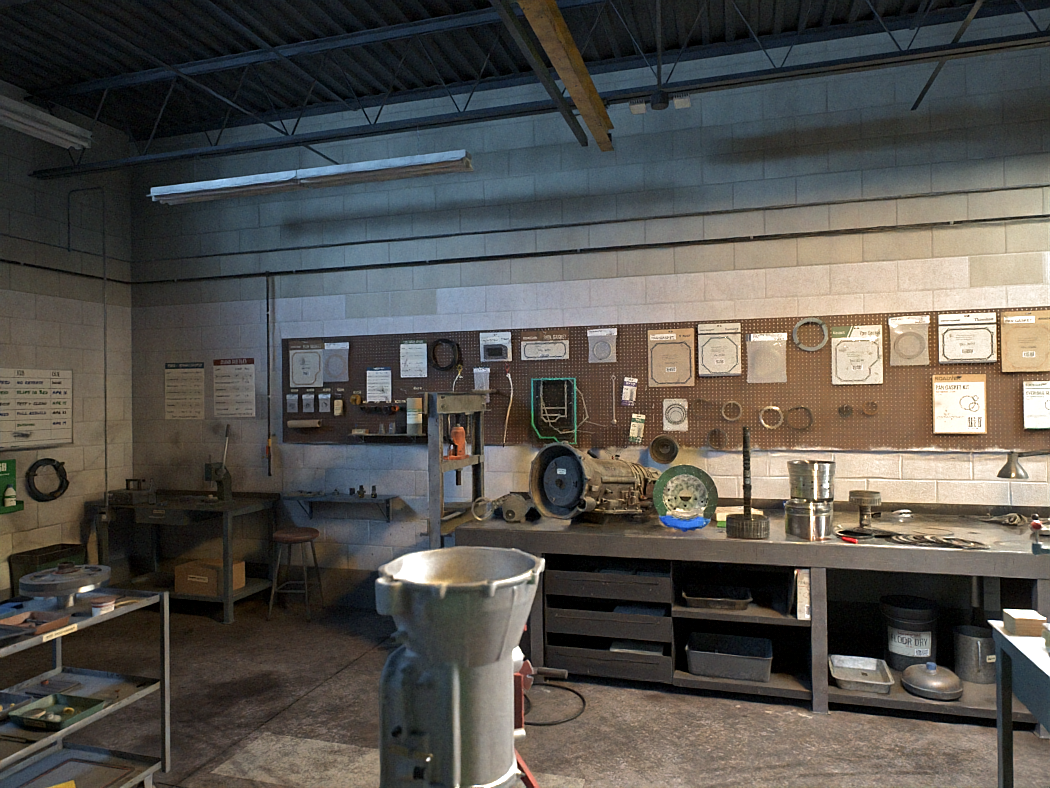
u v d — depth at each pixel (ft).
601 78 16.846
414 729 6.346
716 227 16.076
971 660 12.537
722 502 15.981
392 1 14.048
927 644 12.918
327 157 17.352
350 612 18.286
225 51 15.958
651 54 16.318
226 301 19.932
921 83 14.879
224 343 19.934
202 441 20.157
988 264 14.516
